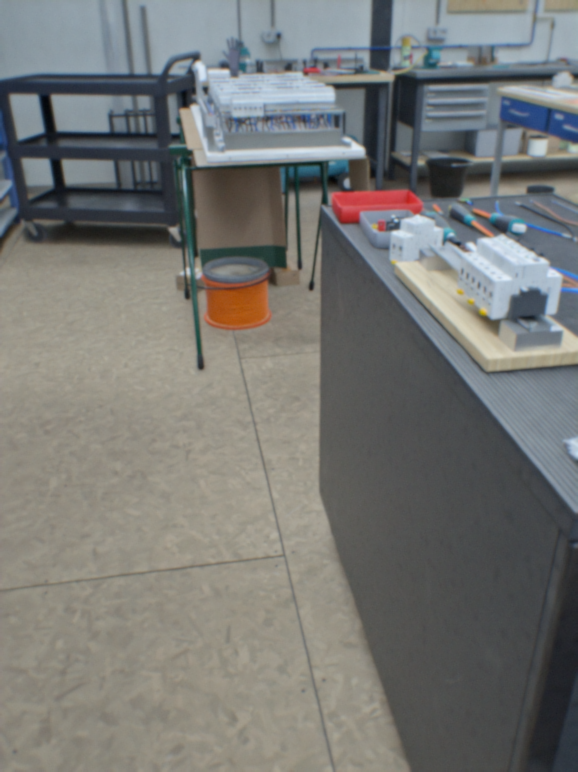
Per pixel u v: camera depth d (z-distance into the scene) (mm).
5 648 1613
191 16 5215
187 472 2216
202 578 1803
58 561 1865
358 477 1417
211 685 1518
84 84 3884
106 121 5450
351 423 1437
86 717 1454
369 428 1292
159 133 3945
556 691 705
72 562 1861
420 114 5132
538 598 685
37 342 3100
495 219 1377
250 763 1361
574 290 865
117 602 1734
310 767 1353
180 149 2838
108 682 1528
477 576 835
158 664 1568
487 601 812
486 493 787
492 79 5109
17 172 4197
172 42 5273
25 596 1755
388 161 5869
